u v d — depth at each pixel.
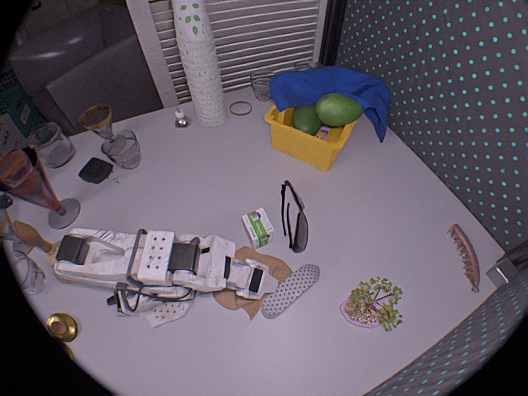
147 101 1.287
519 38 0.332
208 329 0.375
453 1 0.410
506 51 0.359
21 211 0.479
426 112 0.554
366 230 0.491
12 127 1.109
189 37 0.481
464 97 0.458
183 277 0.249
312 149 0.541
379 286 0.340
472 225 0.499
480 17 0.378
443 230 0.492
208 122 0.656
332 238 0.479
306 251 0.462
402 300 0.408
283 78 0.573
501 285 0.401
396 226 0.497
